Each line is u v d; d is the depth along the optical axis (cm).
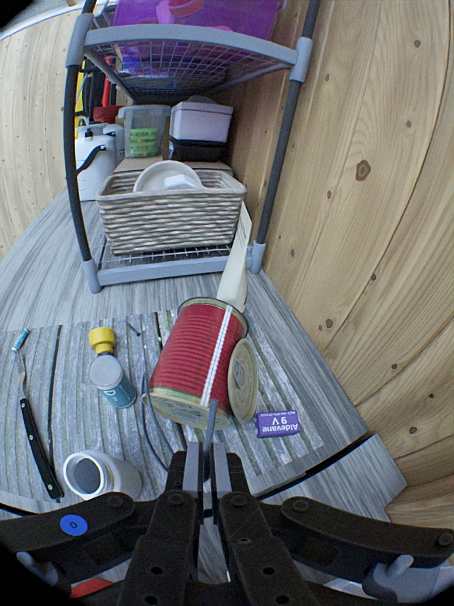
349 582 5.4
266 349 30.7
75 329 25.9
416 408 16.7
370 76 14.5
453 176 11.5
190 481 5.6
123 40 10.9
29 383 17.3
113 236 31.0
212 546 10.2
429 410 15.2
